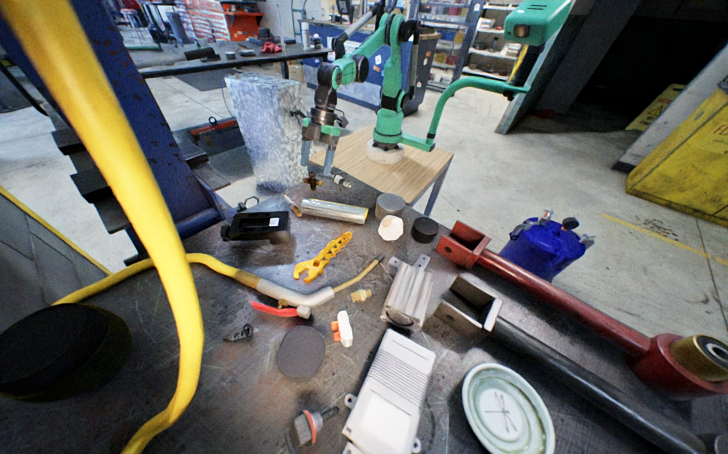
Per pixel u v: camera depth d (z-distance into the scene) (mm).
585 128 3503
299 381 276
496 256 397
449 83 4261
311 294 351
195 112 3212
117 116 91
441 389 289
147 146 383
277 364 277
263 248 434
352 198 554
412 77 709
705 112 1863
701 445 232
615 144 3126
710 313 1389
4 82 2882
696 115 1965
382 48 3003
